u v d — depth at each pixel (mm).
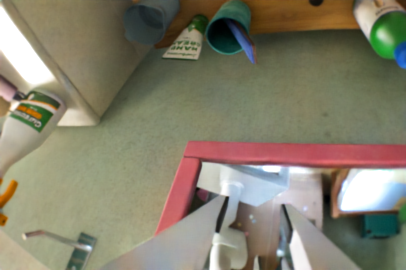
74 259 239
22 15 239
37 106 309
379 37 239
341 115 269
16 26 232
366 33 272
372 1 258
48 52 287
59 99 334
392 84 272
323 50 368
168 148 323
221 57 444
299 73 346
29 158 432
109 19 399
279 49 406
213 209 97
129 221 261
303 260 62
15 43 257
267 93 337
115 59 424
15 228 306
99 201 295
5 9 212
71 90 328
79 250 246
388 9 227
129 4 449
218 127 321
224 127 318
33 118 297
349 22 346
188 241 67
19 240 286
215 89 381
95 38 371
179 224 78
